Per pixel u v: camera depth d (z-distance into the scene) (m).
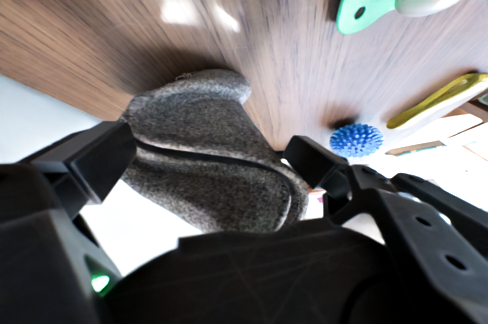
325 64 0.132
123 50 0.101
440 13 0.107
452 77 0.172
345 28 0.097
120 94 0.132
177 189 0.073
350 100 0.185
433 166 2.026
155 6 0.083
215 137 0.086
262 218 0.070
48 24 0.084
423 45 0.128
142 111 0.078
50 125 0.127
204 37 0.100
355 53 0.126
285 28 0.102
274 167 0.078
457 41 0.129
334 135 0.236
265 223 0.066
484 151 1.503
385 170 1.765
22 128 0.112
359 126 0.218
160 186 0.074
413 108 0.219
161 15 0.087
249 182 0.084
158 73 0.119
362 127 0.211
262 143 0.089
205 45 0.105
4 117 0.106
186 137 0.084
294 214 0.080
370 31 0.111
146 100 0.080
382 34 0.115
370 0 0.087
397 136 0.326
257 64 0.123
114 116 0.155
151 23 0.089
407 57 0.138
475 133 1.002
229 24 0.095
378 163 1.484
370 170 0.056
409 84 0.173
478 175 2.747
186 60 0.112
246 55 0.115
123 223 0.152
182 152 0.121
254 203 0.076
